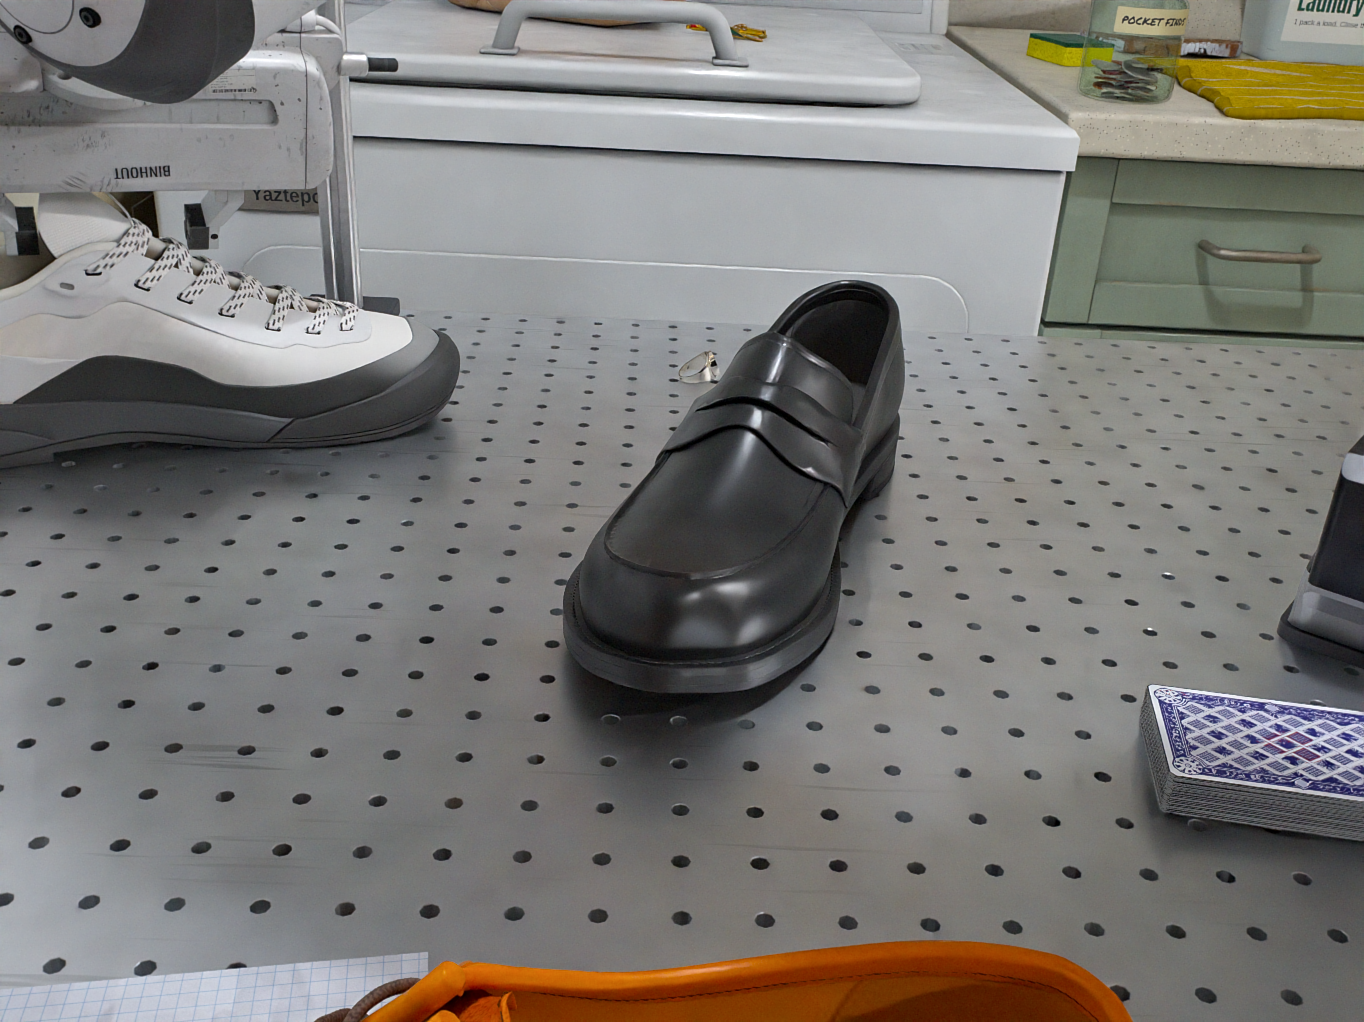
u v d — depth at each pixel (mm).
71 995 362
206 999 363
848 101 993
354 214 834
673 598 473
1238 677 536
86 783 443
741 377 563
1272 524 665
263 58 590
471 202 984
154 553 584
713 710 498
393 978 373
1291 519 672
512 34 988
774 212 987
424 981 239
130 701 487
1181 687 527
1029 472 708
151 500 629
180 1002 362
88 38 393
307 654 518
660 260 1004
